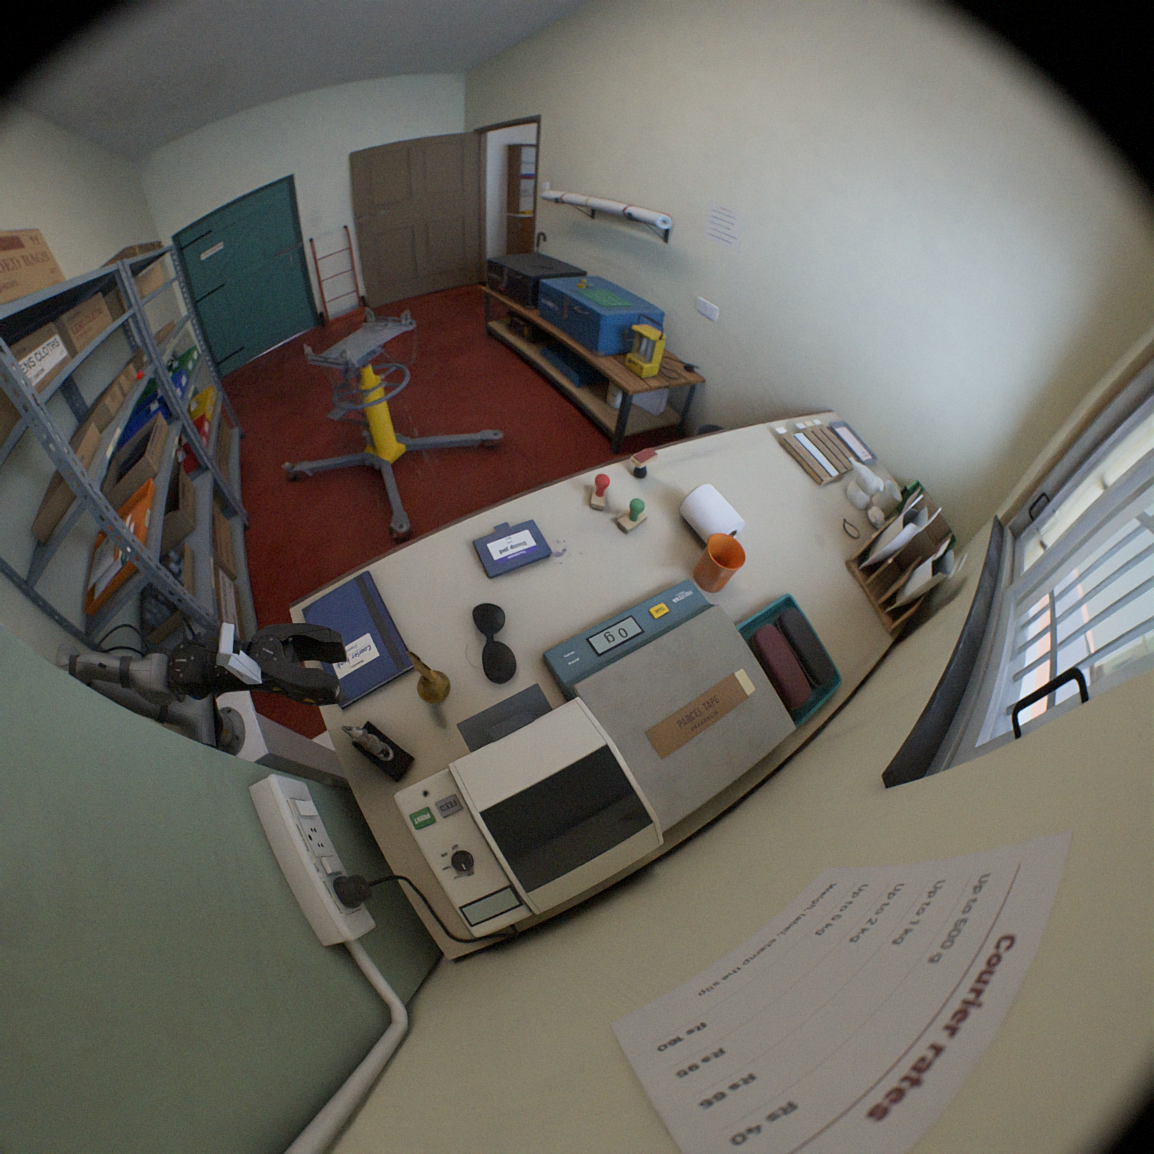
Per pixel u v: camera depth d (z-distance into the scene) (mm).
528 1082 159
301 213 1346
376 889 587
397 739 688
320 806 577
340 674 708
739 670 671
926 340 496
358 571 800
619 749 624
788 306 989
